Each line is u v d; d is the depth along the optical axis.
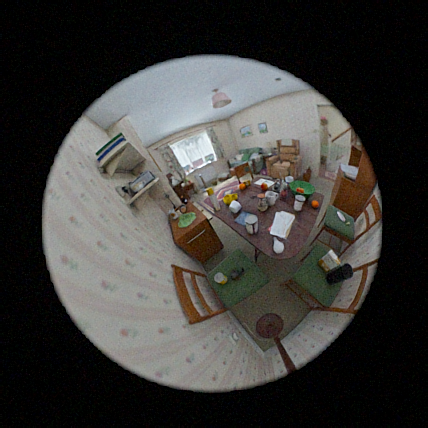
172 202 1.433
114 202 0.365
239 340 0.362
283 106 0.814
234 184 2.794
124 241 0.320
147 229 0.610
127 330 0.084
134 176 0.932
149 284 0.300
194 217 1.015
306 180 1.532
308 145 1.152
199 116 1.595
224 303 0.547
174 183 1.357
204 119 1.930
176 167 2.651
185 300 0.370
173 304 0.321
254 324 0.575
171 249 0.797
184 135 2.311
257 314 0.644
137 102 0.326
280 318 0.498
